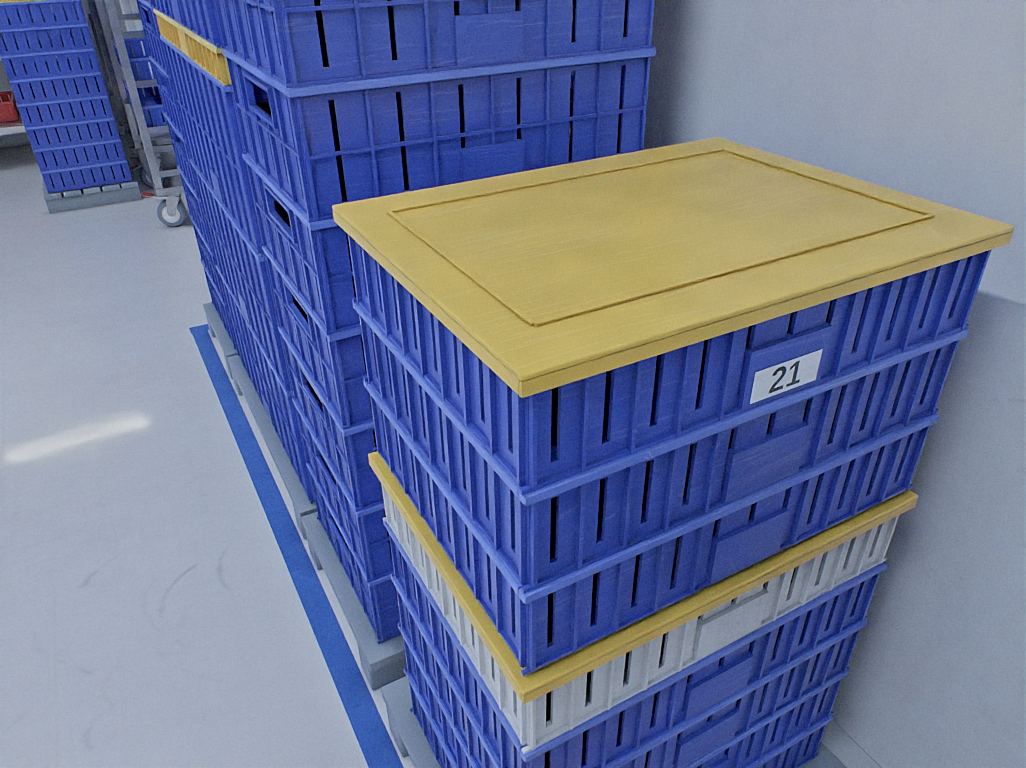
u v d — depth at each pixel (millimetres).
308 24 634
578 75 779
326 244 732
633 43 793
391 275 545
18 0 2528
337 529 1122
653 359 427
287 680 1076
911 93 657
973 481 706
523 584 470
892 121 680
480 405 457
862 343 524
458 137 747
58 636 1151
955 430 708
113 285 2277
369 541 939
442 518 598
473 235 536
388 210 579
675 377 444
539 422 406
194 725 1018
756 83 804
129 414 1672
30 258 2477
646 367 427
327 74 660
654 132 971
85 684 1077
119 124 3897
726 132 861
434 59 699
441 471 564
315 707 1039
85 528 1357
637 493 479
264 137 817
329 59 655
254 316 1271
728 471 515
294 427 1207
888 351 546
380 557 961
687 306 432
